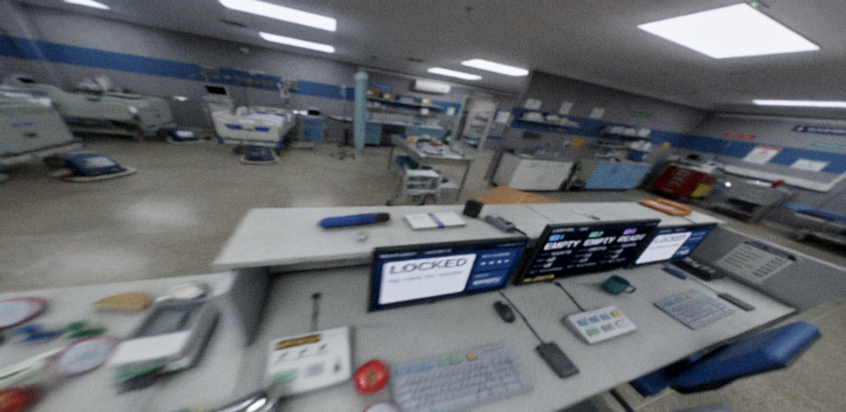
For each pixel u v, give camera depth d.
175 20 4.193
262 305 0.809
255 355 0.671
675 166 5.399
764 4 1.372
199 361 0.637
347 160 5.040
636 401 1.268
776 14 1.457
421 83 6.362
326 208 0.928
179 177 3.139
